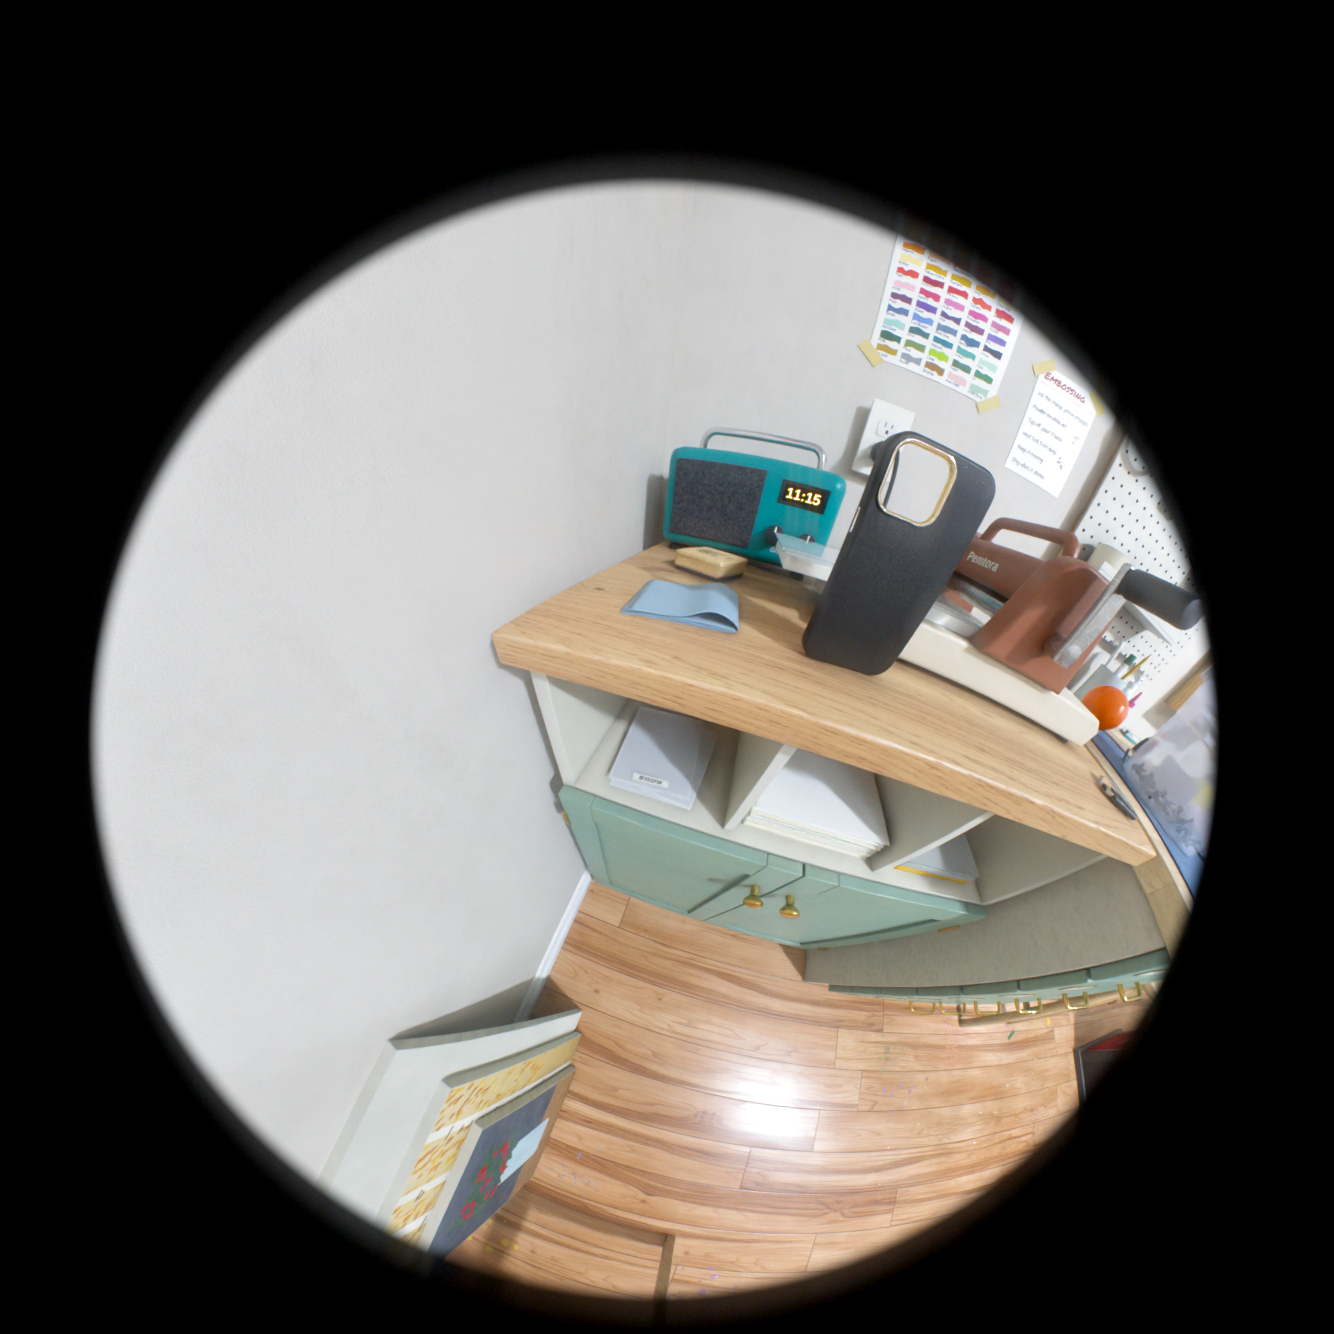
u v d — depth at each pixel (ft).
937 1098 1.201
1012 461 0.644
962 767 0.428
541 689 0.780
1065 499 0.589
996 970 0.728
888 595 0.471
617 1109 1.399
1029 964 0.597
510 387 0.398
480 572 0.588
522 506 0.617
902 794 0.970
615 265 0.342
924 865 0.929
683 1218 0.787
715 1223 0.747
